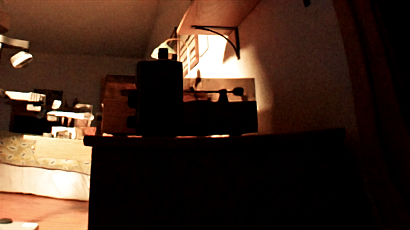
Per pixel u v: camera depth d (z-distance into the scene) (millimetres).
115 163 418
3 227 1239
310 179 406
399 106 360
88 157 1232
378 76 407
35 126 5430
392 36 410
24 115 5327
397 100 365
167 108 461
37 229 1307
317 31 622
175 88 476
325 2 597
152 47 4693
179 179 408
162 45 1585
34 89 5595
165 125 448
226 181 407
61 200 2503
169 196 394
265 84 859
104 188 397
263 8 923
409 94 363
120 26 4527
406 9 424
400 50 399
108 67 5897
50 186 2620
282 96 747
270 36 861
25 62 1816
